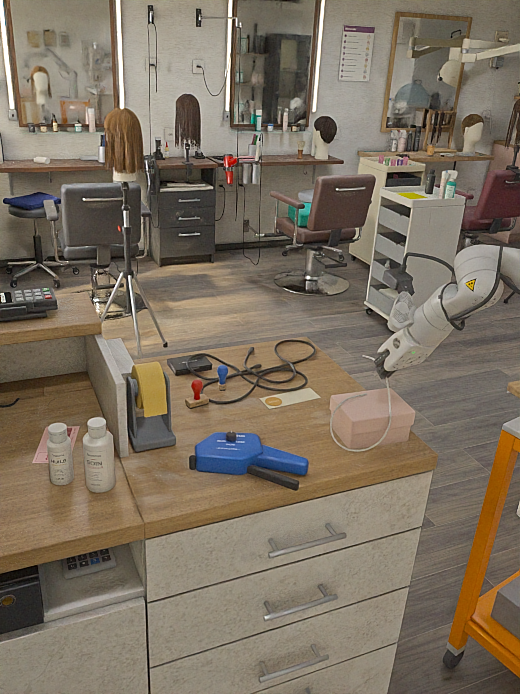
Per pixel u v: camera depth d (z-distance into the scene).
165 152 4.974
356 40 5.241
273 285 4.838
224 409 1.467
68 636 1.164
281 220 4.761
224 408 1.471
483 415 3.259
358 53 5.294
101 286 3.931
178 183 4.903
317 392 1.559
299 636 1.431
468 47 5.202
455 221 3.955
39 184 4.767
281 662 1.445
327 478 1.253
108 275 4.186
